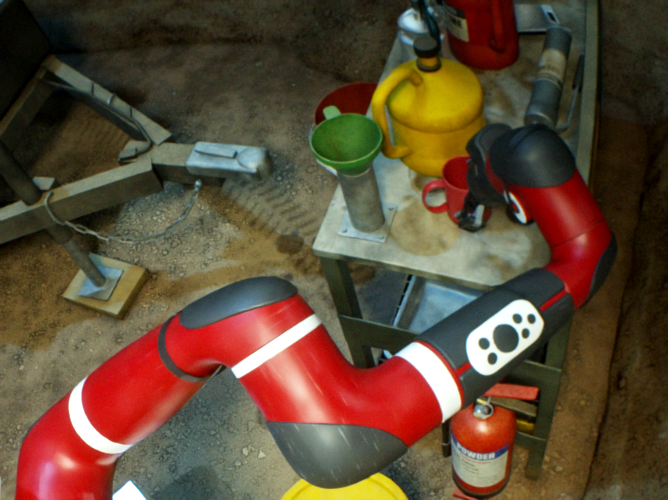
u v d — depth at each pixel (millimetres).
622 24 1895
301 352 724
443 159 1170
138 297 2414
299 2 2548
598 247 747
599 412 1747
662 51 1822
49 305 2542
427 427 753
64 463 984
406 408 736
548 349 1201
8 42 2153
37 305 2562
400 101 1114
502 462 1408
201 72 2763
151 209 2548
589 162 961
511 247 1122
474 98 1072
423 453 1892
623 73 1988
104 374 900
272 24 2654
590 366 1799
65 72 2262
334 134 1104
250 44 2740
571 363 1823
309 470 751
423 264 1169
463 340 741
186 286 2363
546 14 1261
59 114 2963
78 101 2955
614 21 1912
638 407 1565
